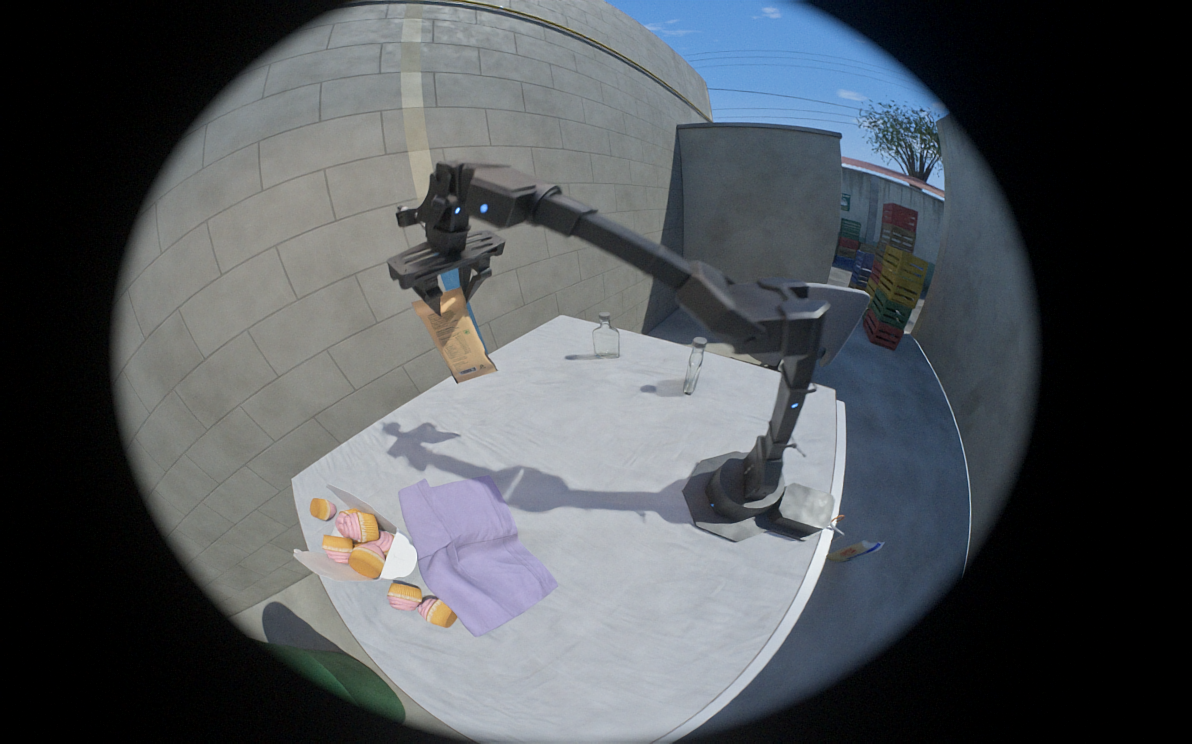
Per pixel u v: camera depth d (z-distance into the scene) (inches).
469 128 25.16
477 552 12.00
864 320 79.88
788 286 7.39
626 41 29.01
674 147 64.82
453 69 16.77
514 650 6.75
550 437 22.98
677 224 82.80
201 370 10.14
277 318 18.18
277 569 13.74
